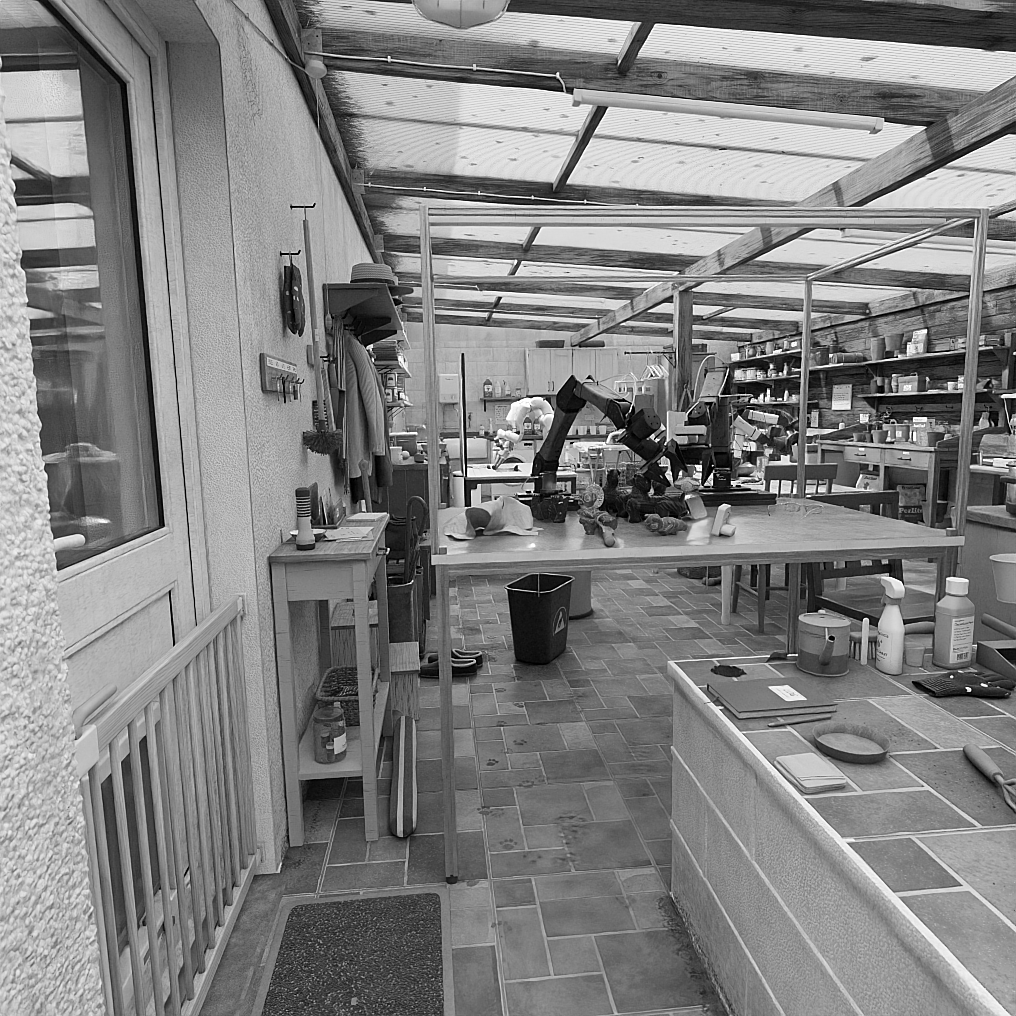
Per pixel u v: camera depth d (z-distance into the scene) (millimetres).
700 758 1536
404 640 3230
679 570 5222
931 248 4890
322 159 3078
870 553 1812
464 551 1727
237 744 1698
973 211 1698
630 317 6910
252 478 1757
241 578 1764
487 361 9824
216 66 1601
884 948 900
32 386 813
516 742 2608
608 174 3724
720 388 2262
